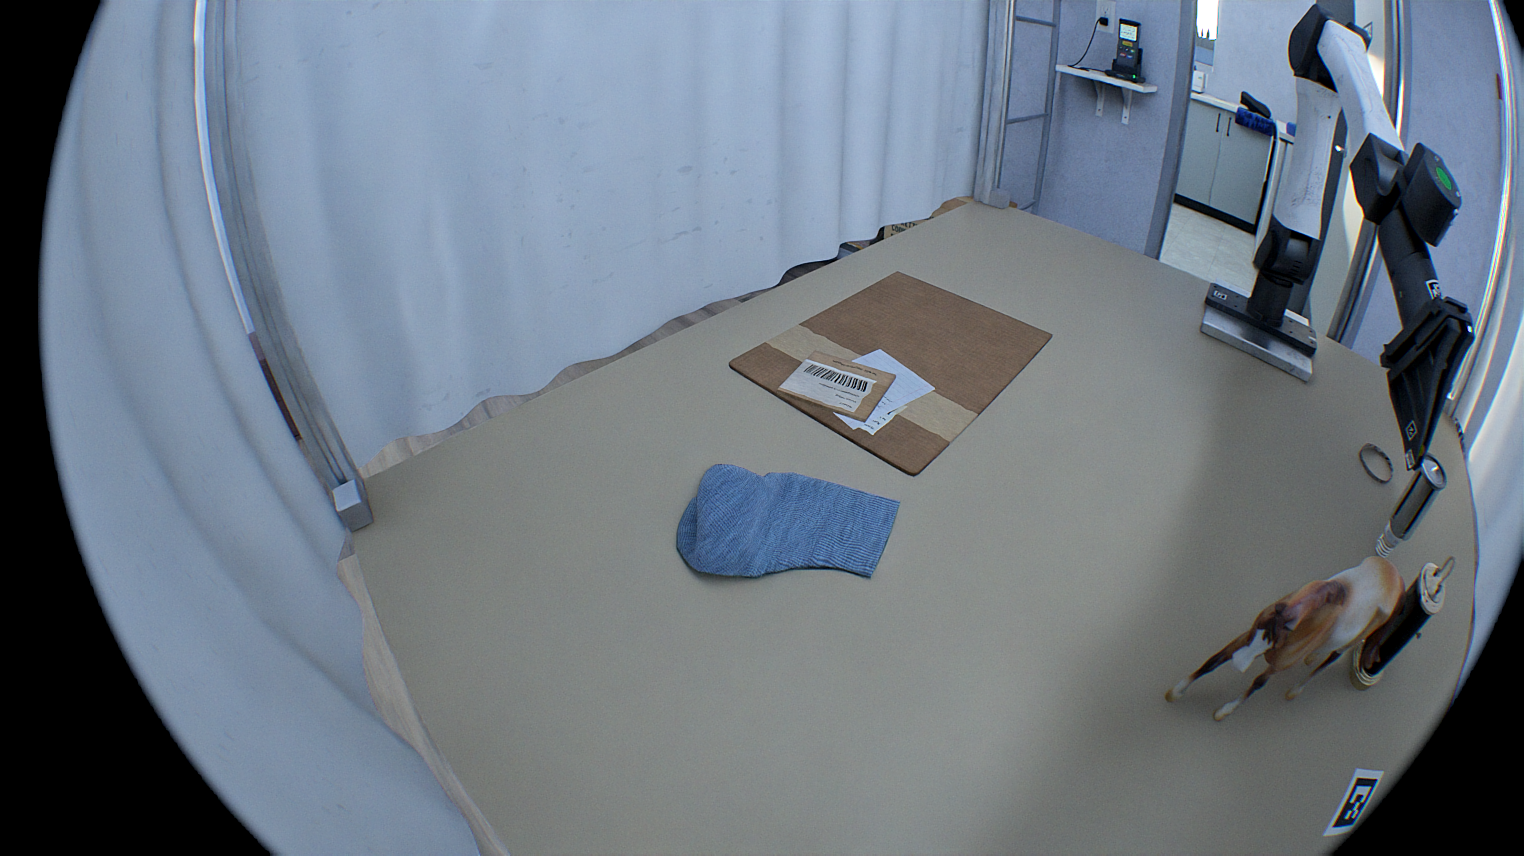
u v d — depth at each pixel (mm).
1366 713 130
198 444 140
